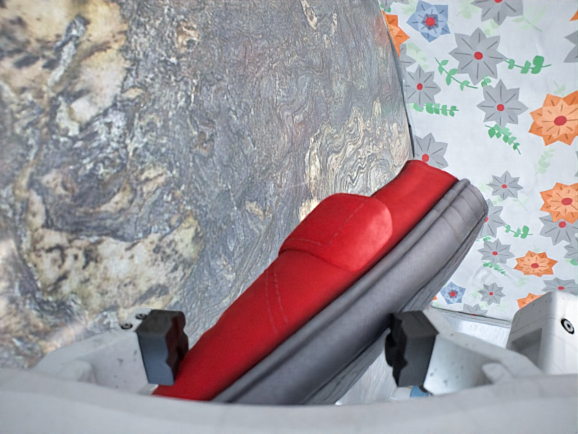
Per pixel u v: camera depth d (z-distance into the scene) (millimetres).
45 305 179
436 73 638
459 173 738
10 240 159
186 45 248
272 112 346
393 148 657
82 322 202
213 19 265
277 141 358
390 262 95
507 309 908
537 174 605
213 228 298
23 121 158
